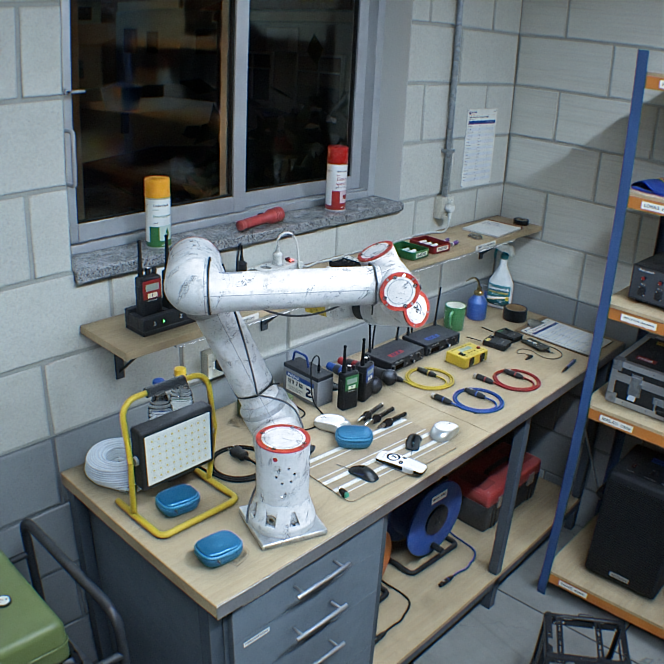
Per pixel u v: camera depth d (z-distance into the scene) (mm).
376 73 2343
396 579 2523
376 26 2281
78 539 1805
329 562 1647
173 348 1926
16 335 1567
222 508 1654
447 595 2454
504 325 2838
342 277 1399
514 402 2239
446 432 1991
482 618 2578
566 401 3006
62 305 1636
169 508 1604
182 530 1577
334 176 2226
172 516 1619
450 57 2430
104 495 1682
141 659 1846
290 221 2124
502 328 2748
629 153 2061
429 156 2510
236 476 1785
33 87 1417
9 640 1229
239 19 1882
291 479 1524
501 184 2938
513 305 2932
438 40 2354
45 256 1565
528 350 2621
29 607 1315
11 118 1404
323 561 1627
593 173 2666
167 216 1792
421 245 2391
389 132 2406
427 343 2521
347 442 1919
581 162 2687
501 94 2737
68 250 1605
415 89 2344
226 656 1496
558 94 2677
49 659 1287
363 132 2437
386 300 1412
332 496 1741
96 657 2031
